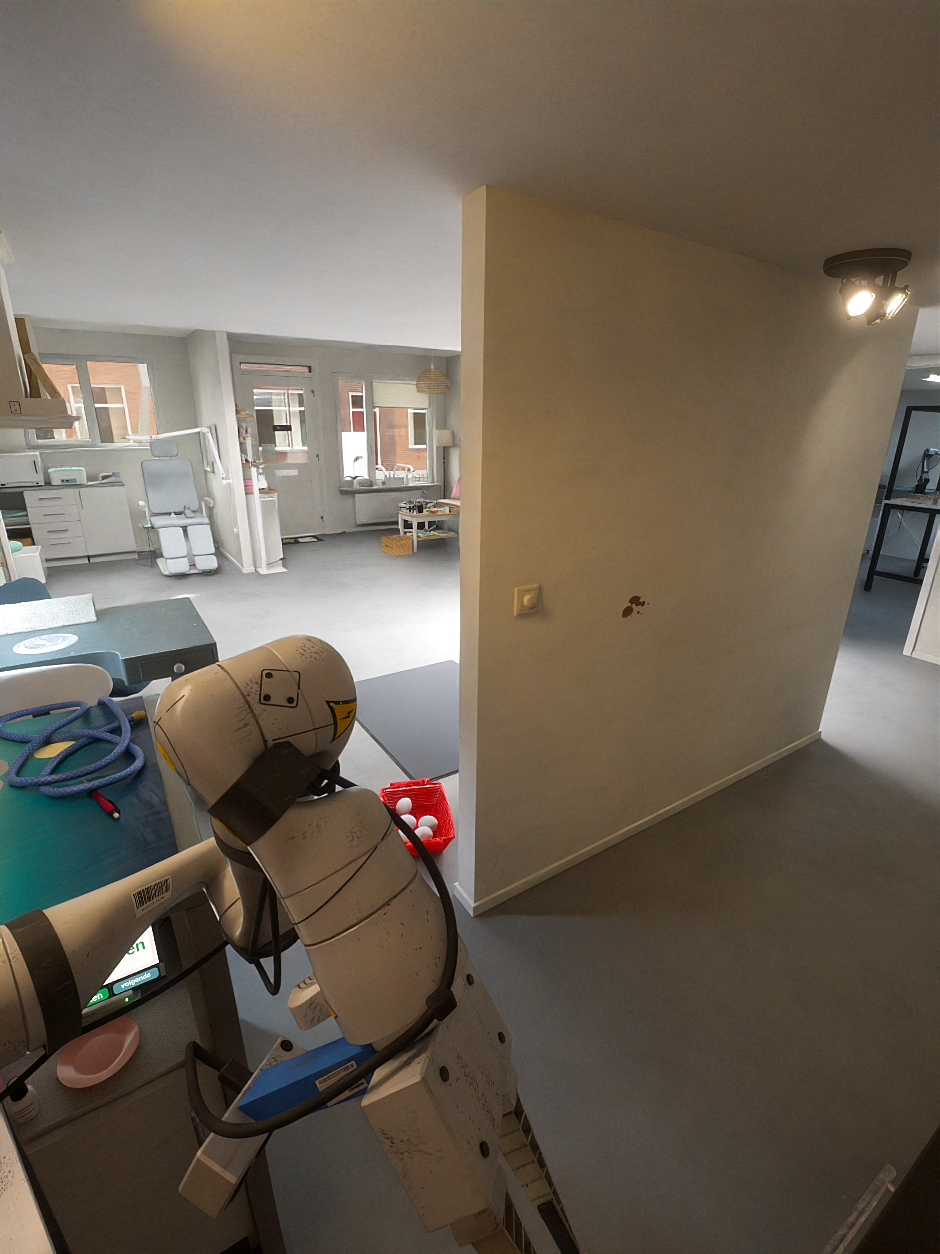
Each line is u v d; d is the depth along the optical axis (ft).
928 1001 5.351
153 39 2.482
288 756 0.964
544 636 5.657
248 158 3.654
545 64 2.654
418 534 24.813
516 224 4.244
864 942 5.986
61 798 2.961
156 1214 3.068
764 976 5.610
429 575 20.337
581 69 2.687
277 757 0.951
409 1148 0.814
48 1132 2.652
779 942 5.988
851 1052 4.907
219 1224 3.350
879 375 7.649
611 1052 4.912
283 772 0.944
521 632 5.475
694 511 6.350
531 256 4.386
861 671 12.765
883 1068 4.778
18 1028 1.235
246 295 7.702
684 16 2.310
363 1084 0.972
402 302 8.091
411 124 3.221
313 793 1.149
